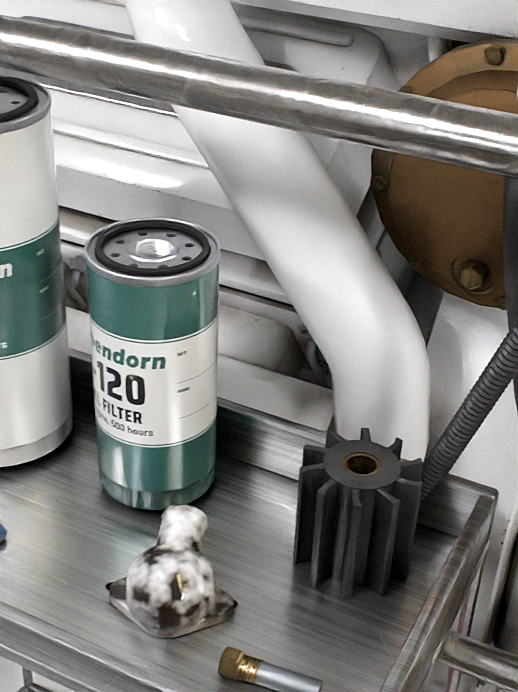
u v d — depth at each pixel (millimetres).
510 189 686
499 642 1014
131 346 703
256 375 920
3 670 1477
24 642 660
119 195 918
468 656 711
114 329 702
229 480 827
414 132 540
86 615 701
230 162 779
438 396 925
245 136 769
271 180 773
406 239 823
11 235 719
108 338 709
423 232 809
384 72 907
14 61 640
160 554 690
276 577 738
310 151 789
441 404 923
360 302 784
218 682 658
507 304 716
